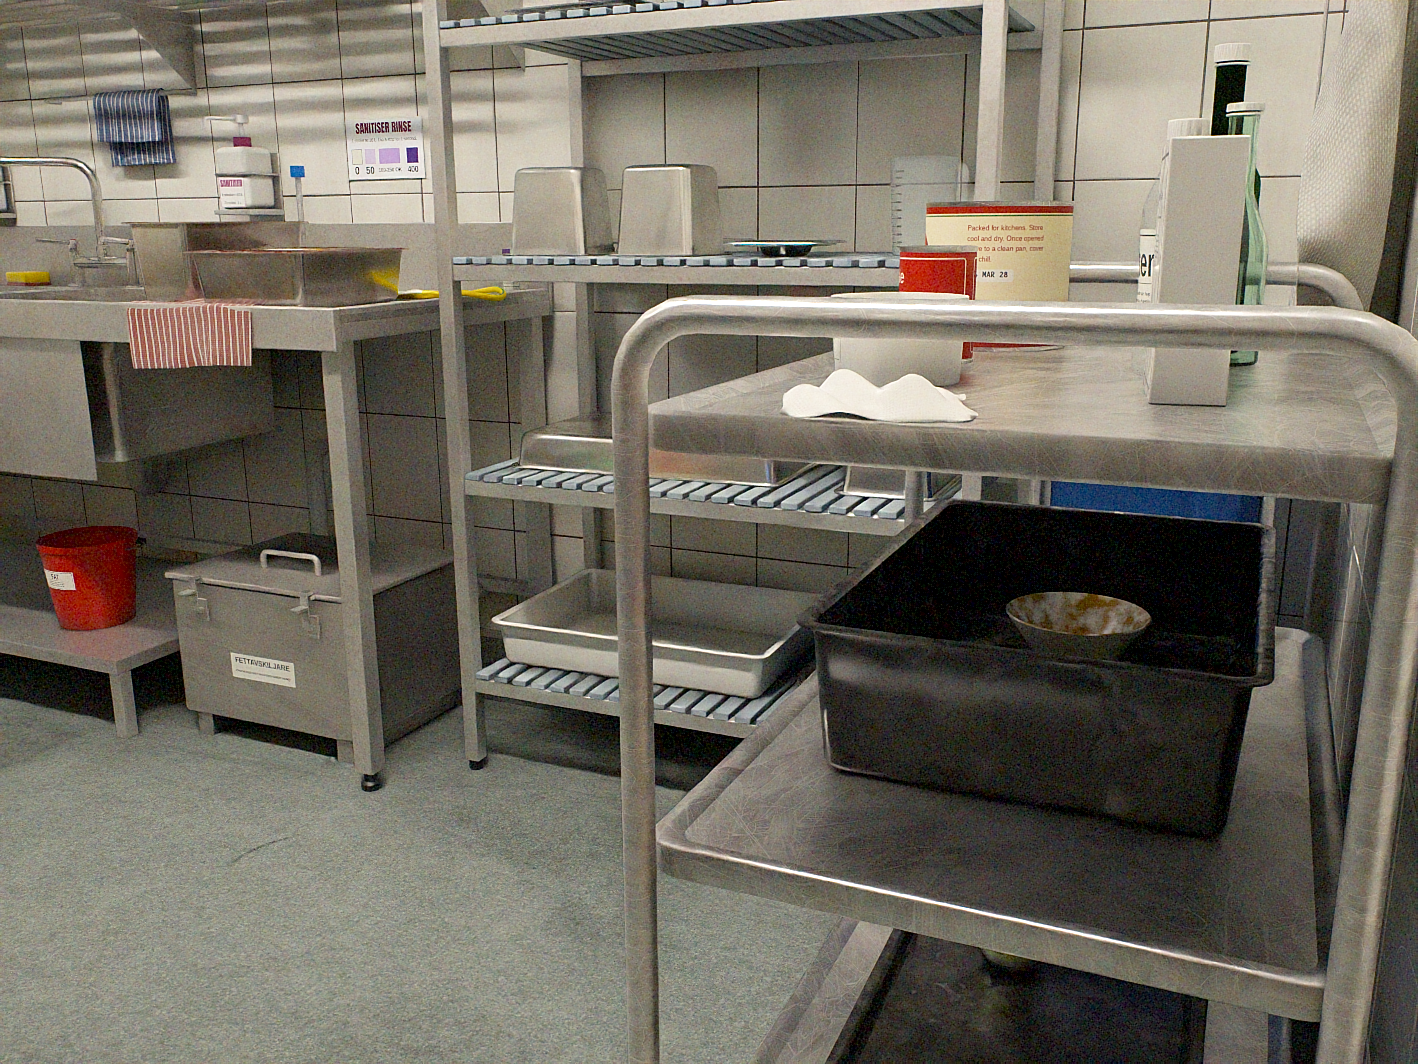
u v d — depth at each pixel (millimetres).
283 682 2406
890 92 2270
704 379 2553
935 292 1165
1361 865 706
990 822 980
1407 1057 844
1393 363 644
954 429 775
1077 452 745
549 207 2136
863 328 756
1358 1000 724
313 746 2479
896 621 1276
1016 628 1442
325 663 2350
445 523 2912
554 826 2142
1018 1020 1260
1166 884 887
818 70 2315
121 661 2489
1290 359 1208
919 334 745
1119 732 950
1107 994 1301
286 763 2401
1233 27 2022
